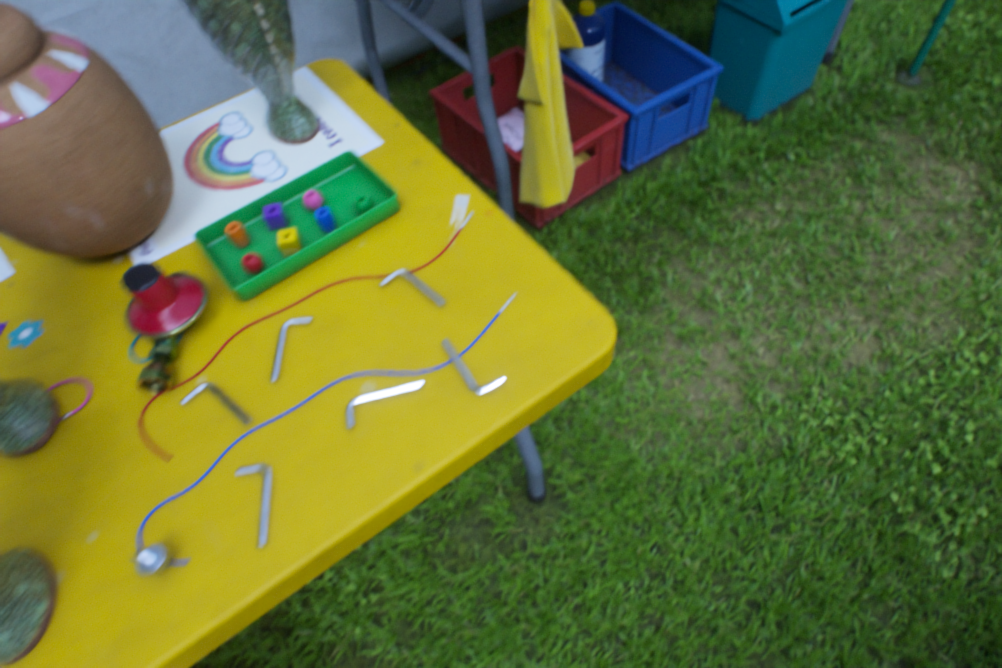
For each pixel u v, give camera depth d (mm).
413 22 952
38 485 496
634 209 1303
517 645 850
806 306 1145
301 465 492
